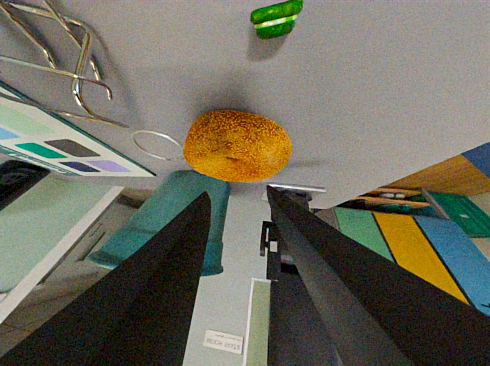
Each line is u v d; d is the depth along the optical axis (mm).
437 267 894
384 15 60
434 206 1206
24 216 380
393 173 162
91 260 135
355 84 85
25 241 388
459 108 90
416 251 957
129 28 76
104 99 121
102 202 566
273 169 119
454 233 1026
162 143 170
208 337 921
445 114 94
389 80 81
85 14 73
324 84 88
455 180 1169
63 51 90
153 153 194
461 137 108
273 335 120
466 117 94
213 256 167
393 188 1428
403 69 76
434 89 82
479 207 1295
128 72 97
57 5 71
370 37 67
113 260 131
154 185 331
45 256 430
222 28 71
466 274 867
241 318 980
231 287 1093
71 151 212
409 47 68
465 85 78
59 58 95
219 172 148
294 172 190
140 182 324
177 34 75
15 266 378
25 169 293
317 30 67
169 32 75
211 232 180
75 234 493
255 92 98
